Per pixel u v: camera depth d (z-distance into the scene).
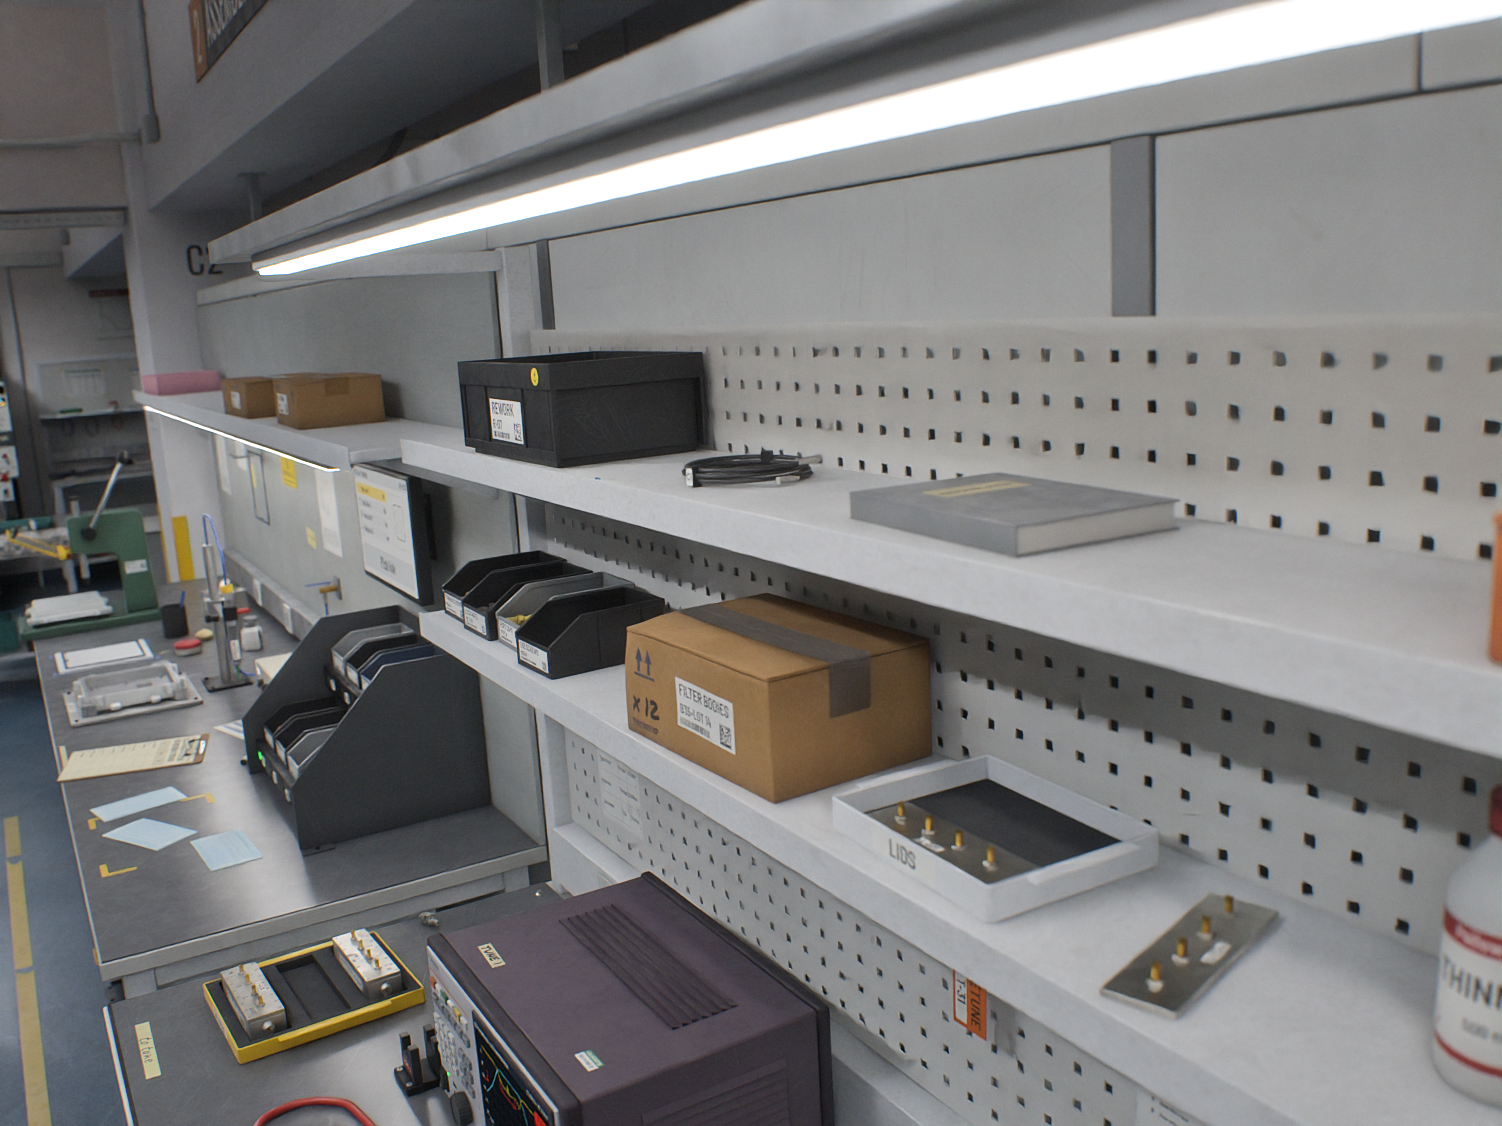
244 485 4.611
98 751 3.057
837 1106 1.477
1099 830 1.046
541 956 1.506
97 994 3.588
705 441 1.556
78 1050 3.301
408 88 2.730
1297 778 0.912
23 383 9.588
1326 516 0.860
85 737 3.182
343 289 3.022
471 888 2.376
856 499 1.025
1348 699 0.613
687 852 1.809
